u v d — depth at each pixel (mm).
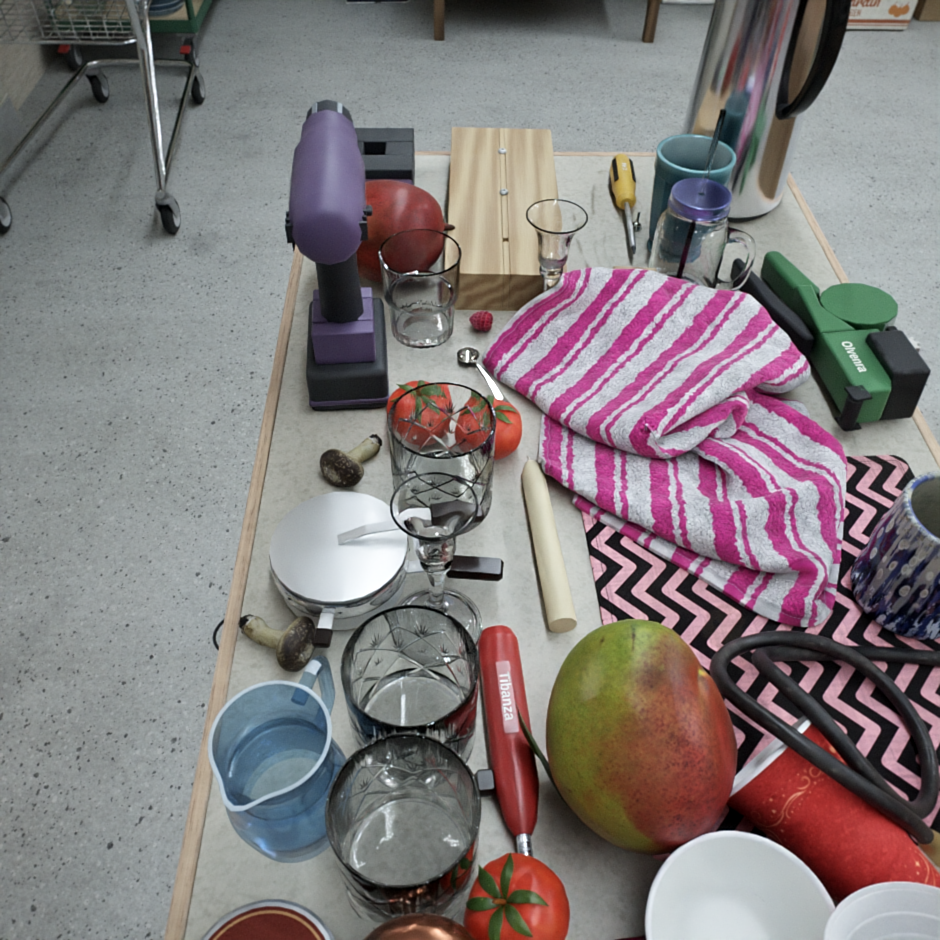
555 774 482
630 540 669
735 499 689
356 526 616
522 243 868
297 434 742
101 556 1623
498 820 526
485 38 3292
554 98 2962
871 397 718
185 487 1742
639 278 804
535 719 570
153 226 2375
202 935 479
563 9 3507
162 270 2238
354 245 604
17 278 2200
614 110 2911
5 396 1908
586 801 464
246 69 3059
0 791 1322
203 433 1846
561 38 3309
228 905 490
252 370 1985
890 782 544
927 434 760
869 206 2534
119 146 2668
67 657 1479
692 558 653
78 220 2386
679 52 3246
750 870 482
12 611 1538
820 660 597
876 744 561
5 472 1758
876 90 3064
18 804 1309
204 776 540
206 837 515
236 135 2733
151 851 1268
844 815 468
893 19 3394
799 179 2630
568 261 926
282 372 797
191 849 510
